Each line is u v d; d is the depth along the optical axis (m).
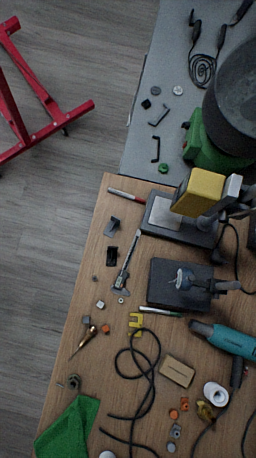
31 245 1.856
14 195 1.905
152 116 1.052
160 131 1.043
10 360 1.750
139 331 0.894
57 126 1.836
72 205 1.896
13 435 1.688
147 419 0.862
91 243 0.942
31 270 1.831
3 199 1.901
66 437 0.852
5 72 2.039
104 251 0.938
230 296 0.916
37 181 1.920
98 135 1.968
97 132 1.972
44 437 0.845
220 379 0.879
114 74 2.037
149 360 0.880
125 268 0.926
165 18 1.109
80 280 0.923
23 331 1.775
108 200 0.964
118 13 2.105
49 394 0.873
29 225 1.875
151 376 0.880
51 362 1.748
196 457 0.847
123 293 0.914
